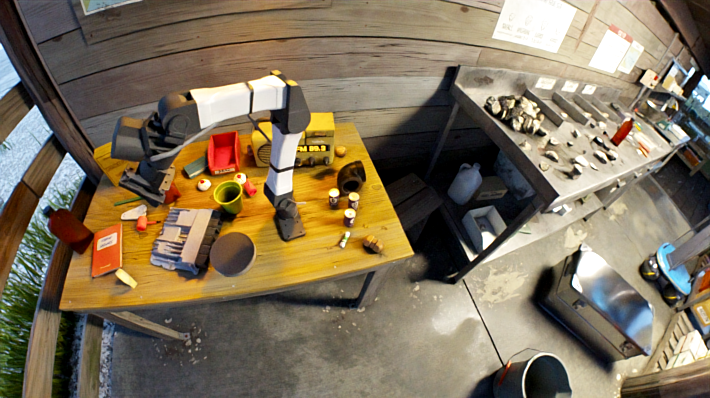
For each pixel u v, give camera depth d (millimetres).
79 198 955
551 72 1335
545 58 1246
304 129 567
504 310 1347
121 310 579
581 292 1079
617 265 1575
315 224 798
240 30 772
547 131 1108
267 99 468
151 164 382
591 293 1072
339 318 1279
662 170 2882
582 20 1051
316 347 1164
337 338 1206
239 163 935
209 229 696
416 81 1164
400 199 1297
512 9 949
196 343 1077
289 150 606
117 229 668
